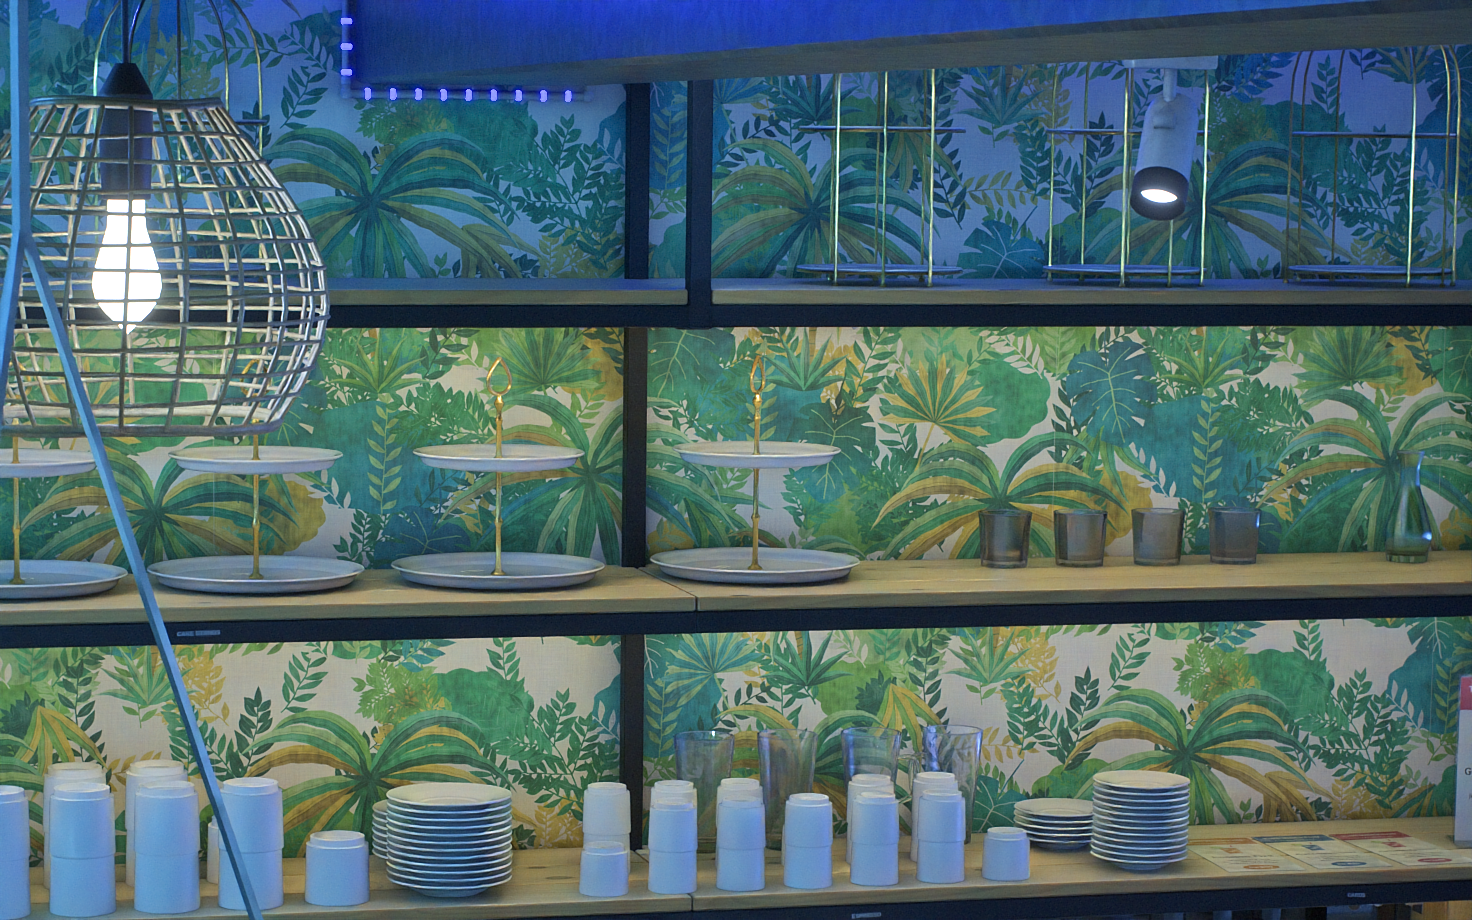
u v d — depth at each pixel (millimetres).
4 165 4324
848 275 4577
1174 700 4750
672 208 4515
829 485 4606
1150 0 1957
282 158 4398
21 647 4071
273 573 4358
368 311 4112
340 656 4491
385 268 4443
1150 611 4372
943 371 4622
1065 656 4708
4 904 4122
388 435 4470
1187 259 4677
